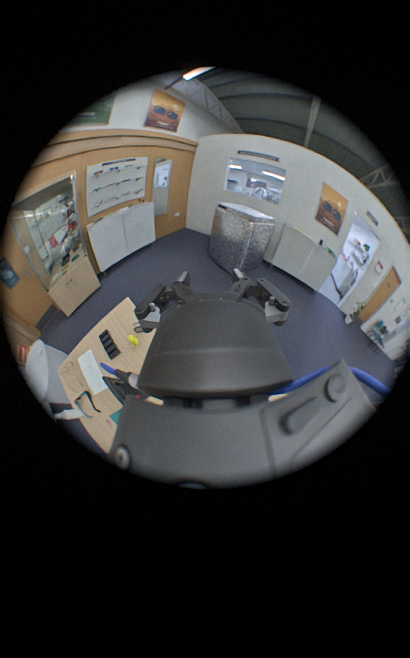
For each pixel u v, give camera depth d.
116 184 0.950
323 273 1.500
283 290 1.841
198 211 2.652
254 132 1.500
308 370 0.797
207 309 0.051
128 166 0.869
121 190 1.111
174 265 1.917
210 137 1.176
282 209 1.669
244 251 1.558
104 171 0.586
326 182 0.733
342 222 0.935
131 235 1.603
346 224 0.884
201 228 2.893
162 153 1.139
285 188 1.379
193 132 1.038
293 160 0.868
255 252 1.734
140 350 0.376
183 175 1.958
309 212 1.363
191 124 0.775
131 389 0.218
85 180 0.415
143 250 2.131
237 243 1.555
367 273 0.773
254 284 0.138
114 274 1.571
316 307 1.627
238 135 0.944
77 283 0.844
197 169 1.942
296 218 1.599
